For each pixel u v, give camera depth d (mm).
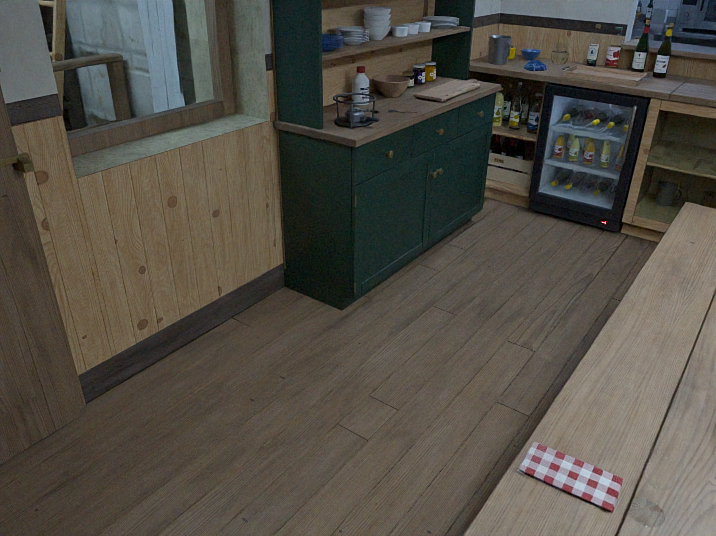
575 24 4012
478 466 2111
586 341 2783
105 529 1861
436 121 3040
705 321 1591
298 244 2987
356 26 2850
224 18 2612
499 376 2551
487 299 3099
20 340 1993
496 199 4288
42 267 2029
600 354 1456
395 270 3315
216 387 2463
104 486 2006
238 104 2800
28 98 1838
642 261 3493
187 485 2017
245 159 2676
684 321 1589
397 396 2432
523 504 1063
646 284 1760
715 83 3558
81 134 2261
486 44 4259
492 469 2107
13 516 1891
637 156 3532
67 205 2051
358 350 2700
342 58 2987
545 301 3089
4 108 1777
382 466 2106
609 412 1276
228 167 2608
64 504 1937
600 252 3587
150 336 2534
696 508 1057
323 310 2986
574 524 1027
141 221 2321
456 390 2469
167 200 2393
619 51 3747
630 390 1340
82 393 2318
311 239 2916
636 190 3609
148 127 2467
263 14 2507
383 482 2043
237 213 2737
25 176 1903
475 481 2052
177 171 2391
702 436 1214
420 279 3271
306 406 2371
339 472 2080
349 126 2638
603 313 2996
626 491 1090
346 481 2045
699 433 1222
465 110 3268
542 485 1101
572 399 1311
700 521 1032
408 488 2022
